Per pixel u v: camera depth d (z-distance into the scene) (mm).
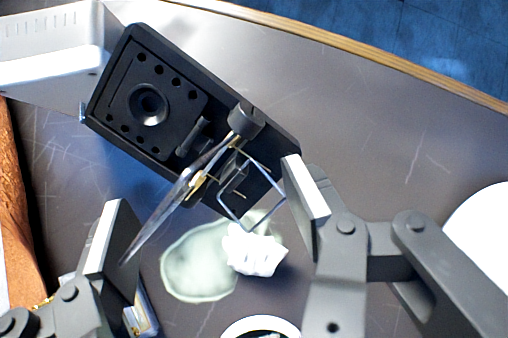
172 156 140
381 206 256
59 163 255
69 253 255
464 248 220
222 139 135
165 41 109
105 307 74
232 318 255
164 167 136
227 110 127
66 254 255
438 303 58
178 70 118
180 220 255
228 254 236
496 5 1180
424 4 1178
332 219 78
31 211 255
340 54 257
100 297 73
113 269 83
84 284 71
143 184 256
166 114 121
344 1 1177
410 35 1177
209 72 118
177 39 257
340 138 256
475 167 257
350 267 65
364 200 256
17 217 220
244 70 257
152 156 135
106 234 88
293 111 256
